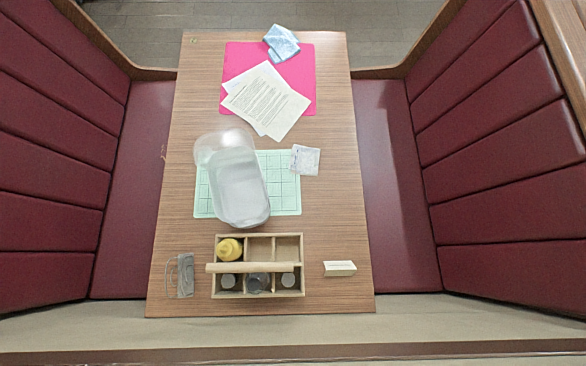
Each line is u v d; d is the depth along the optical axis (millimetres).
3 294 680
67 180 874
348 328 562
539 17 629
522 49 684
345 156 832
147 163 1108
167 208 772
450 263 919
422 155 1087
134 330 578
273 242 675
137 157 1116
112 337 530
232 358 393
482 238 792
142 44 1901
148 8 2009
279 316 684
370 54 1900
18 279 716
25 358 408
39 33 805
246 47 957
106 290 953
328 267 685
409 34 1963
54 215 824
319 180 805
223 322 633
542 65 633
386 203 1068
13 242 709
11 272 701
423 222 1046
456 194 901
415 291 982
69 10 899
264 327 582
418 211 1060
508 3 726
